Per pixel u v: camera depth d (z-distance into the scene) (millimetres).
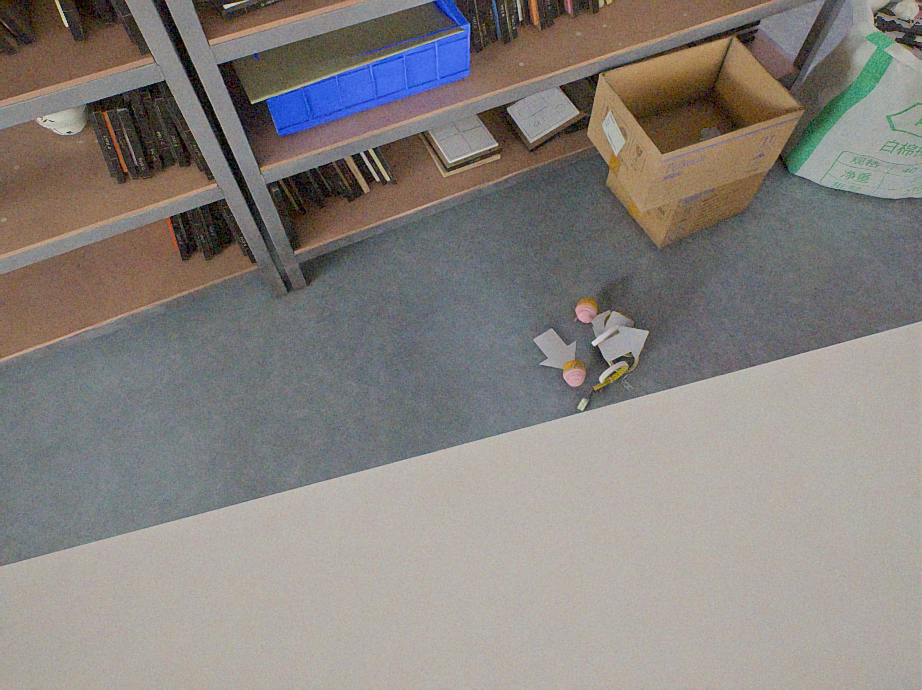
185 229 1647
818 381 303
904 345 311
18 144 1492
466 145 1843
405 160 1885
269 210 1560
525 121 1908
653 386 1701
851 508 273
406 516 274
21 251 1347
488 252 1926
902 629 249
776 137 1631
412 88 1526
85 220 1375
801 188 2037
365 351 1764
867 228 1955
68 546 1513
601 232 1958
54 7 1211
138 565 265
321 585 260
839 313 1806
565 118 1868
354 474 283
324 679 243
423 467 284
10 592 260
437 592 258
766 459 284
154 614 255
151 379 1729
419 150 1905
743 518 271
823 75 1901
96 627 253
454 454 287
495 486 280
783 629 250
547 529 270
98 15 1170
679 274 1878
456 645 249
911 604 254
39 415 1681
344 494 279
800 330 1780
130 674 245
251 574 263
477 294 1852
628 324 1764
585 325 1796
